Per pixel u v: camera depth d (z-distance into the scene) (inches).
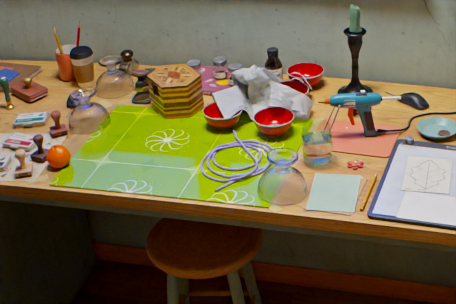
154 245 89.75
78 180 78.62
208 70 94.78
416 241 75.44
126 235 115.47
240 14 92.15
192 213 76.27
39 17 97.01
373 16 89.28
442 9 87.20
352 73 89.38
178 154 81.72
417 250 107.06
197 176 78.66
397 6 88.02
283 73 95.69
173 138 84.09
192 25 94.10
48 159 79.60
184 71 87.41
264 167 79.29
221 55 95.79
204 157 80.77
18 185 78.57
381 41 90.89
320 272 111.84
